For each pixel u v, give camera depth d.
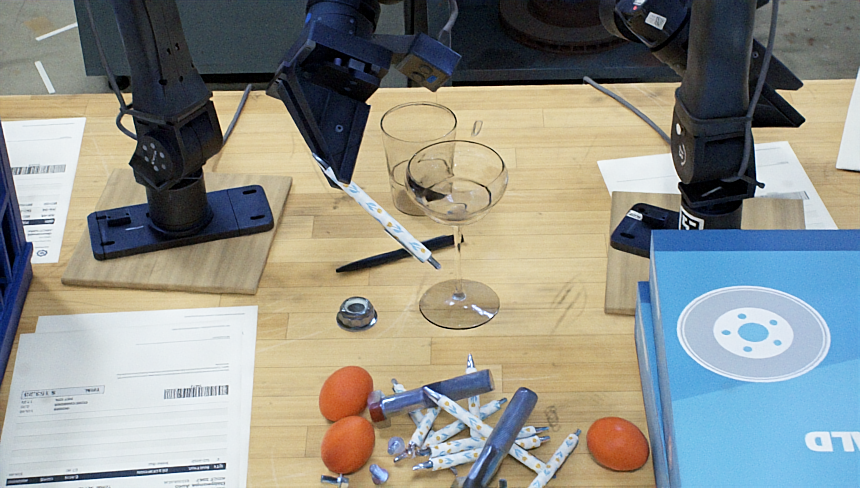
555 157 1.893
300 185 1.863
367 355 1.629
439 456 1.505
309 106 1.383
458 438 1.533
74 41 3.753
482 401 1.572
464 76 3.303
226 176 1.865
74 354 1.641
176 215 1.749
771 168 1.862
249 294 1.711
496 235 1.779
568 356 1.620
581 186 1.846
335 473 1.502
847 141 1.894
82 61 3.682
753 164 1.667
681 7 1.758
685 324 1.446
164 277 1.722
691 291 1.482
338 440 1.474
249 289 1.704
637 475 1.489
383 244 1.772
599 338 1.640
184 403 1.580
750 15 1.562
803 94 1.984
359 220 1.807
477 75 3.302
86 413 1.572
